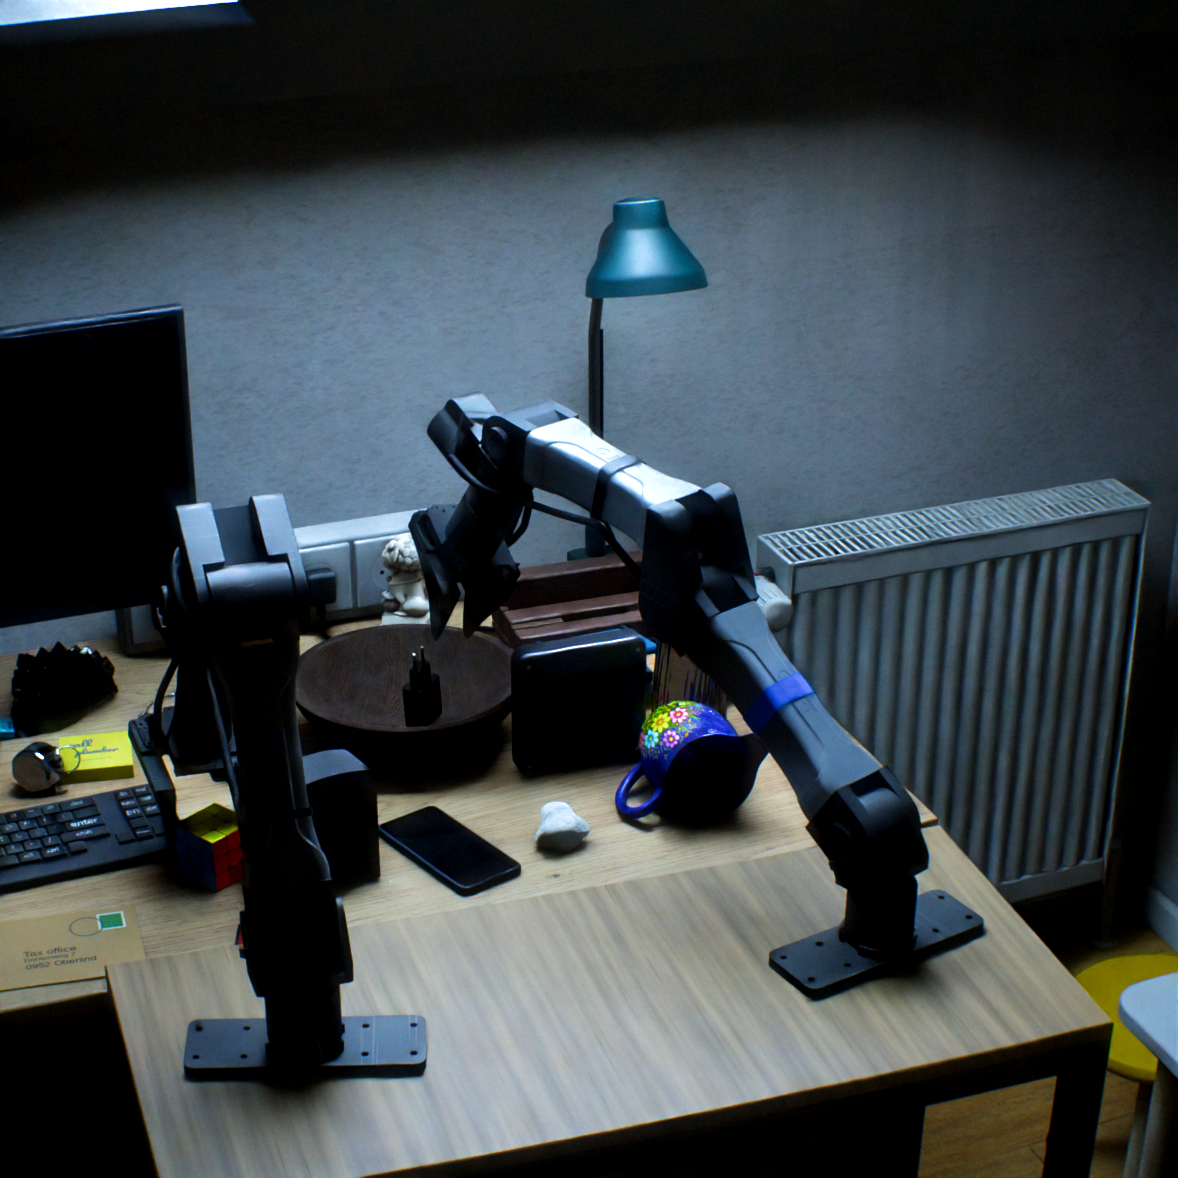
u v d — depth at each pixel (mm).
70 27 2286
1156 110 2916
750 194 2768
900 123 2798
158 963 2013
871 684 2968
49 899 2172
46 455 2364
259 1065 1858
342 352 2673
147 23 2316
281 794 1833
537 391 2778
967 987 1952
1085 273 2979
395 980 1985
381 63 2508
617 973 1988
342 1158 1762
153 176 2512
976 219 2890
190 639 2102
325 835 2156
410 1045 1881
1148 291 3026
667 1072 1856
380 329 2678
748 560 2071
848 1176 2459
